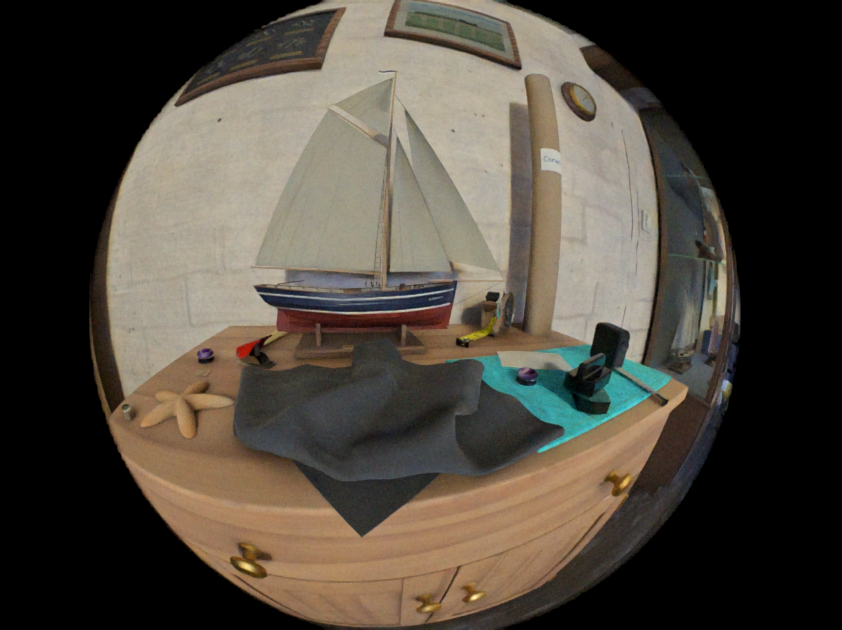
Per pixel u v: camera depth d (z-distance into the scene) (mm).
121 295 362
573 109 526
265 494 109
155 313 410
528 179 559
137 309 389
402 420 194
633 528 473
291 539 126
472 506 130
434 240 387
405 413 206
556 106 526
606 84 540
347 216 361
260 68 318
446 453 132
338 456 144
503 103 496
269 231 330
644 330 821
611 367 288
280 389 214
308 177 334
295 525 105
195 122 332
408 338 397
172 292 418
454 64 444
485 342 432
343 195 356
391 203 500
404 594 181
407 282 545
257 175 418
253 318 481
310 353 318
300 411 152
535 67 485
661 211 688
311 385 216
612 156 607
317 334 335
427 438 142
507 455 149
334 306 315
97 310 315
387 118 329
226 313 463
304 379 231
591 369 208
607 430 173
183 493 85
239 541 117
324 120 318
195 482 97
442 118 478
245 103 364
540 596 348
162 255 393
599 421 182
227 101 346
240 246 443
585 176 595
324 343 350
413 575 168
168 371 220
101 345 335
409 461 130
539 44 461
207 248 425
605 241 654
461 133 495
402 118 459
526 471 142
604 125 576
